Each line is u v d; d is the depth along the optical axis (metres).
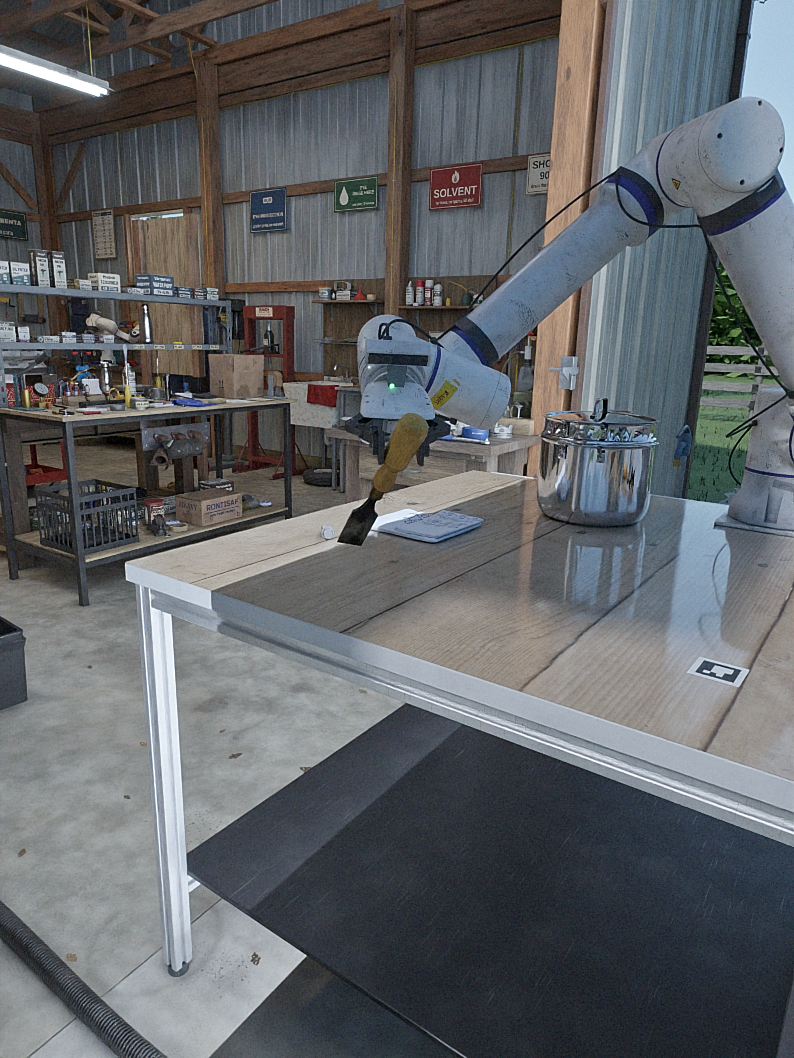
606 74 2.604
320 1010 1.347
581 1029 1.075
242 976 1.414
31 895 1.603
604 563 1.260
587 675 0.831
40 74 5.214
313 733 2.289
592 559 1.281
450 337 1.262
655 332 3.750
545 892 1.341
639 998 1.128
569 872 1.394
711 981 1.162
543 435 1.548
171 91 6.792
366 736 1.852
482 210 5.340
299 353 6.615
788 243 1.154
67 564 3.300
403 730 1.885
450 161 5.403
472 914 1.285
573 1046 1.049
